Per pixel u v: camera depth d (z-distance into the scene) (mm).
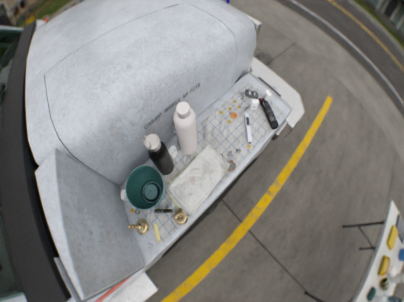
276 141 1931
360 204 1592
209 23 635
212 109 873
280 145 1911
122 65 470
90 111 408
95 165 498
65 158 361
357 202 1606
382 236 784
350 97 2335
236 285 1319
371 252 1308
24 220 216
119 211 593
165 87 546
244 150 784
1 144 277
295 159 1843
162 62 515
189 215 665
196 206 677
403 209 1474
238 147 790
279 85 1285
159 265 1381
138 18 609
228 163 726
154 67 502
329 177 1752
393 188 1643
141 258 571
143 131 599
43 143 339
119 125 489
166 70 526
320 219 1555
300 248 1443
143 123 570
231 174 739
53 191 280
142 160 722
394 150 1931
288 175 1765
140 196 667
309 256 1399
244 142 801
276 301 1228
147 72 490
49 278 181
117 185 685
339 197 1647
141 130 586
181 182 712
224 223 1566
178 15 643
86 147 429
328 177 1752
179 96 628
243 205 1638
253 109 875
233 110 873
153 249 603
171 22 608
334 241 1439
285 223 1557
